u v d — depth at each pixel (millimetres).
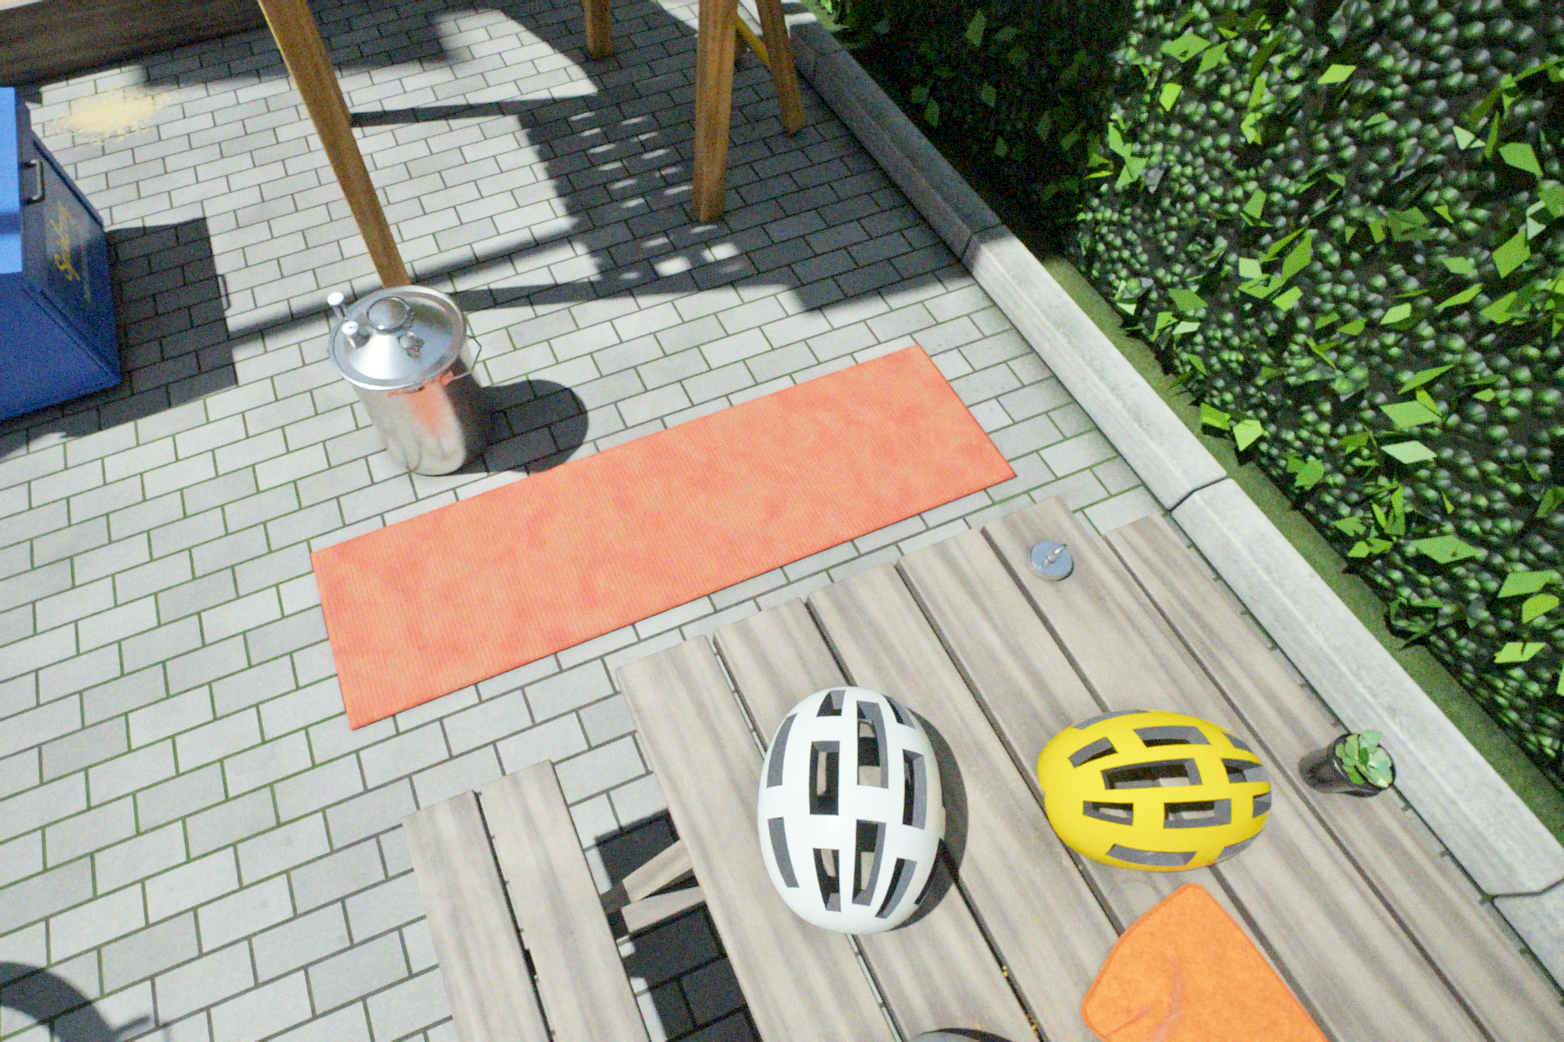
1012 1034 809
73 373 2070
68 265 2091
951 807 914
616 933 1172
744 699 986
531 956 1160
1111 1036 794
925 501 1951
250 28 2988
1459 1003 1081
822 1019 820
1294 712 1256
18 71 2830
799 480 1987
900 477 1985
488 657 1793
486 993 1104
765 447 2035
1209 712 957
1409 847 1160
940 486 1970
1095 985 825
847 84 2567
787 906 871
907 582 1063
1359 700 1623
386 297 1710
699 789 931
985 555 1062
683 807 923
